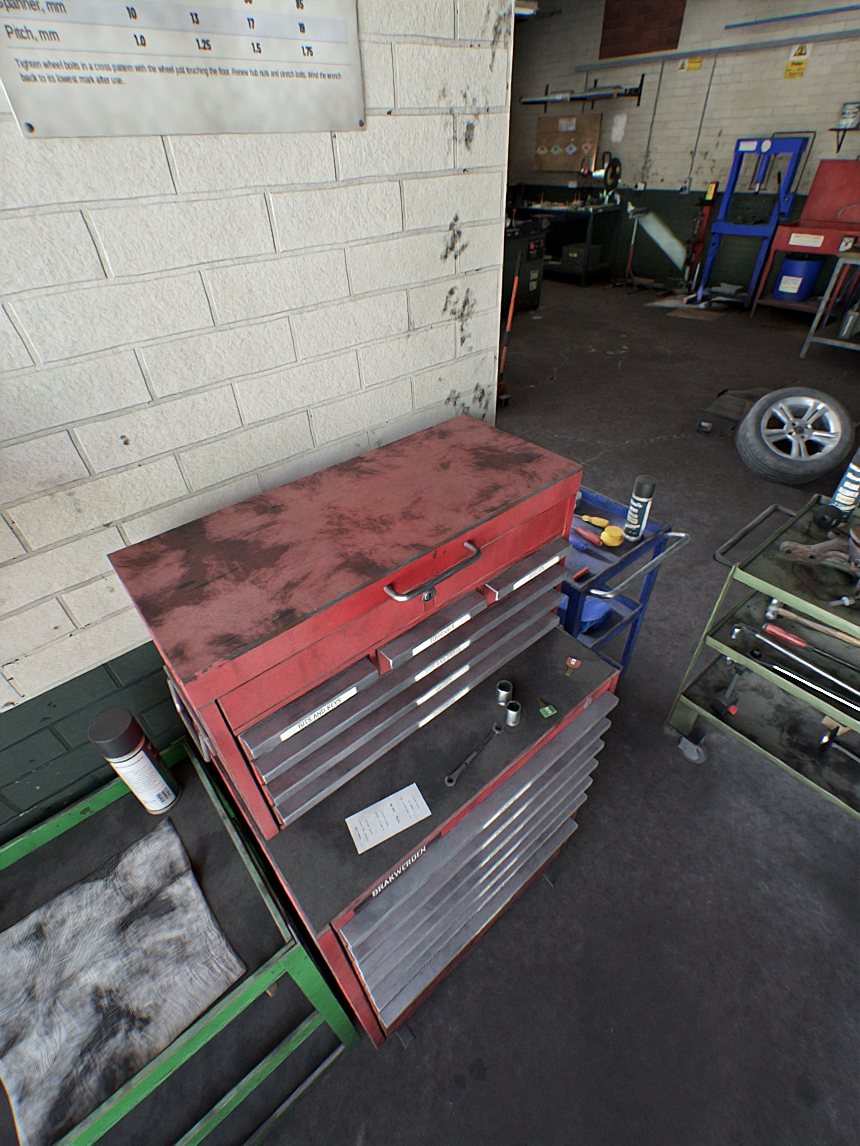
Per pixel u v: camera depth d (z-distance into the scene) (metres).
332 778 0.777
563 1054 1.299
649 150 6.710
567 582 1.397
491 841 0.948
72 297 0.614
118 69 0.547
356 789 0.837
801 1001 1.361
